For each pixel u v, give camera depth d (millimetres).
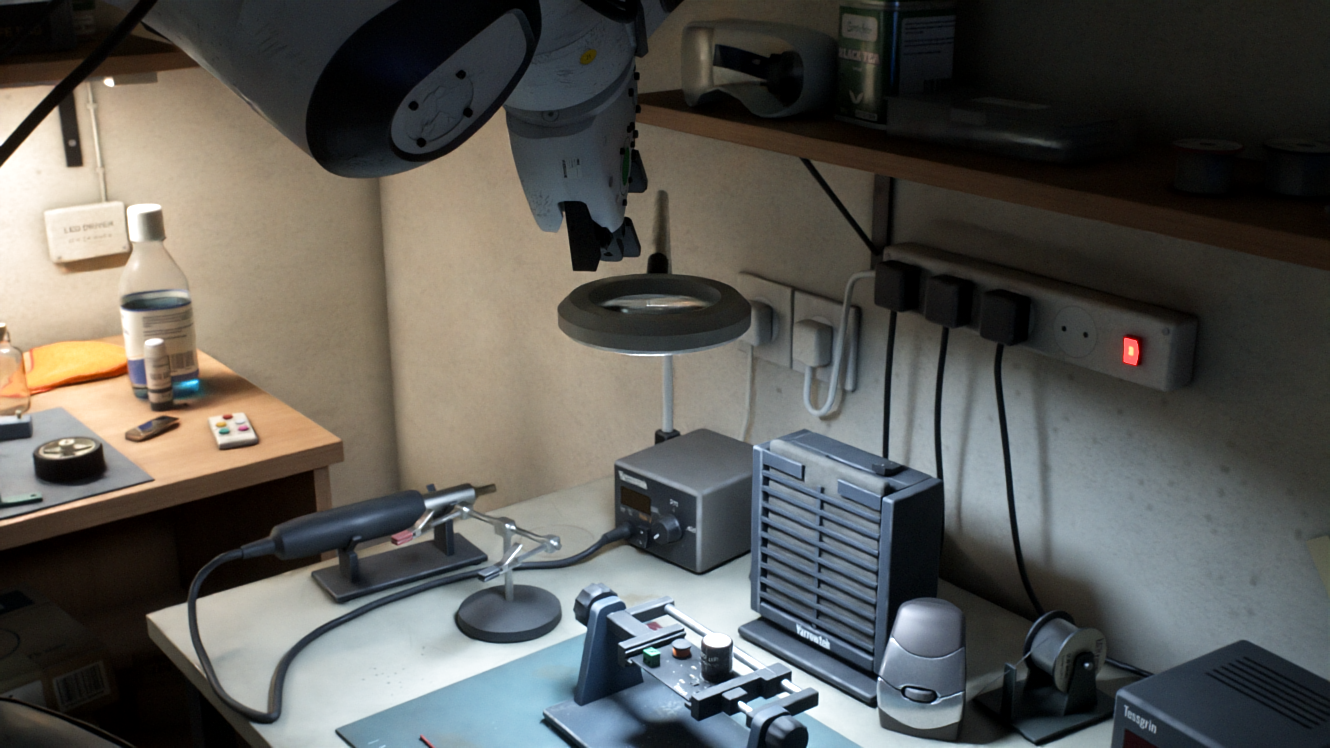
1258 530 1113
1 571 1896
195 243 1980
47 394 1707
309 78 555
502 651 1231
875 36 1153
